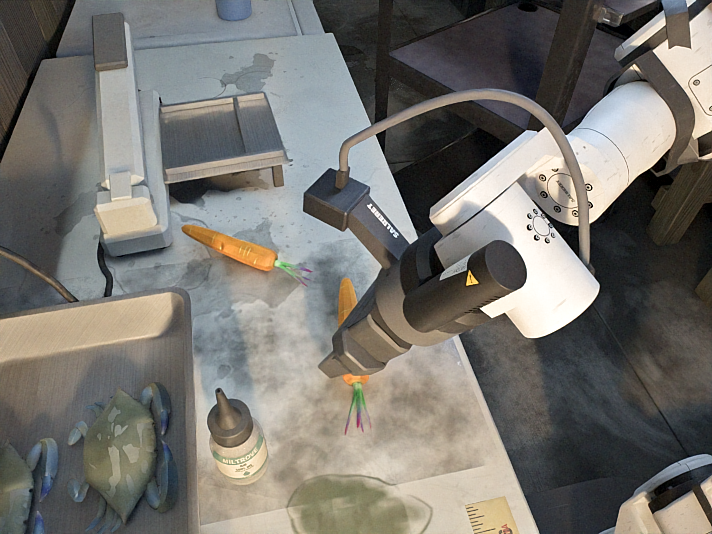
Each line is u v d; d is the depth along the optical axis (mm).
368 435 526
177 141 778
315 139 867
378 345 482
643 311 1714
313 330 611
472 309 351
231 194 772
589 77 1401
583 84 1375
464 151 1965
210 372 573
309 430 529
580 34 990
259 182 791
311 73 1015
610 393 1513
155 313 578
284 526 468
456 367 580
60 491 482
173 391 553
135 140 670
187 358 509
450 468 505
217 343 598
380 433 528
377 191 780
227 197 767
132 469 474
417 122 2443
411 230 725
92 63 1038
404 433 528
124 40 743
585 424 1448
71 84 982
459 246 371
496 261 324
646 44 439
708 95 430
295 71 1019
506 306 371
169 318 588
